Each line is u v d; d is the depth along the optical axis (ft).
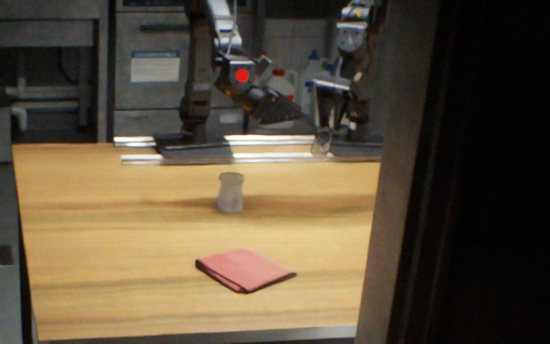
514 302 6.133
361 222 8.422
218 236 8.025
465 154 5.450
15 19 14.697
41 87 17.229
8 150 15.903
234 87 7.929
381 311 6.052
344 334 6.984
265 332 6.850
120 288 7.200
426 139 5.447
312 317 7.010
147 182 8.875
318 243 8.026
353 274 7.604
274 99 8.121
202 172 9.148
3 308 12.213
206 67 9.009
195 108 9.155
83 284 7.218
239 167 9.305
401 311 5.950
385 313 6.001
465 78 5.263
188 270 7.498
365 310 6.274
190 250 7.783
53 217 8.146
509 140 5.293
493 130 5.373
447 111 5.330
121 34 15.037
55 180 8.794
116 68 15.264
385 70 16.804
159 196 8.629
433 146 5.437
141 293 7.156
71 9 14.689
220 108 16.007
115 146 9.553
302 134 16.582
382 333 6.063
